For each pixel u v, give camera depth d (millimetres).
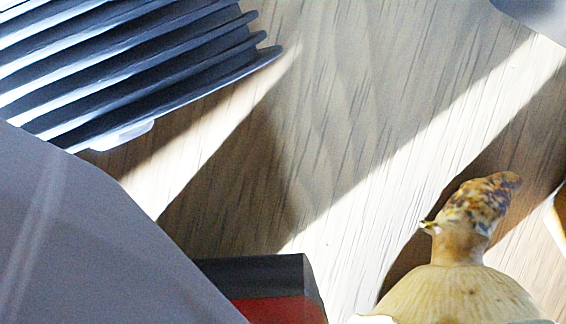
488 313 307
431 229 333
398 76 295
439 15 293
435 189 335
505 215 336
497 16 310
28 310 62
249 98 263
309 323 248
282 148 280
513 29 318
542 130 358
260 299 254
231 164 271
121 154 246
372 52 283
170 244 76
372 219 322
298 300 254
